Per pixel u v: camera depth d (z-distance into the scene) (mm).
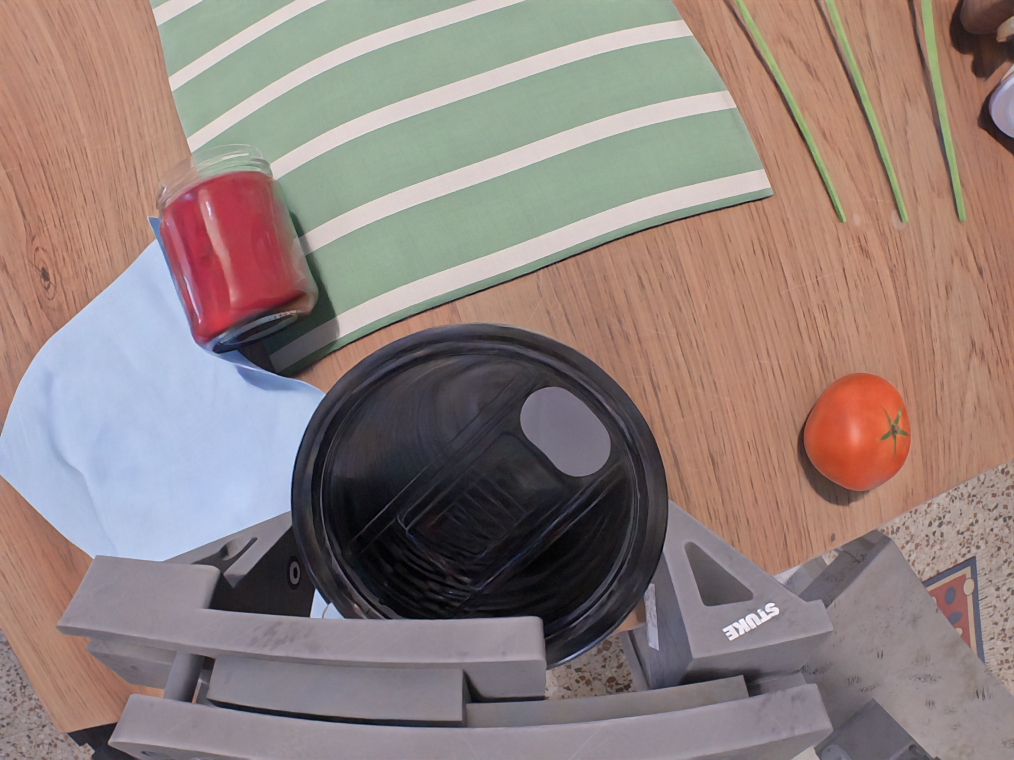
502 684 74
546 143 265
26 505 301
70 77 261
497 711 70
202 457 286
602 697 70
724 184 265
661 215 268
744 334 279
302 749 57
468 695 75
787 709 58
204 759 58
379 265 274
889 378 280
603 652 1125
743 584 102
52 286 279
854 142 262
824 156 264
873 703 474
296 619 74
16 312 282
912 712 484
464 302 279
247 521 255
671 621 105
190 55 256
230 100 261
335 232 272
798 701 59
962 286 271
